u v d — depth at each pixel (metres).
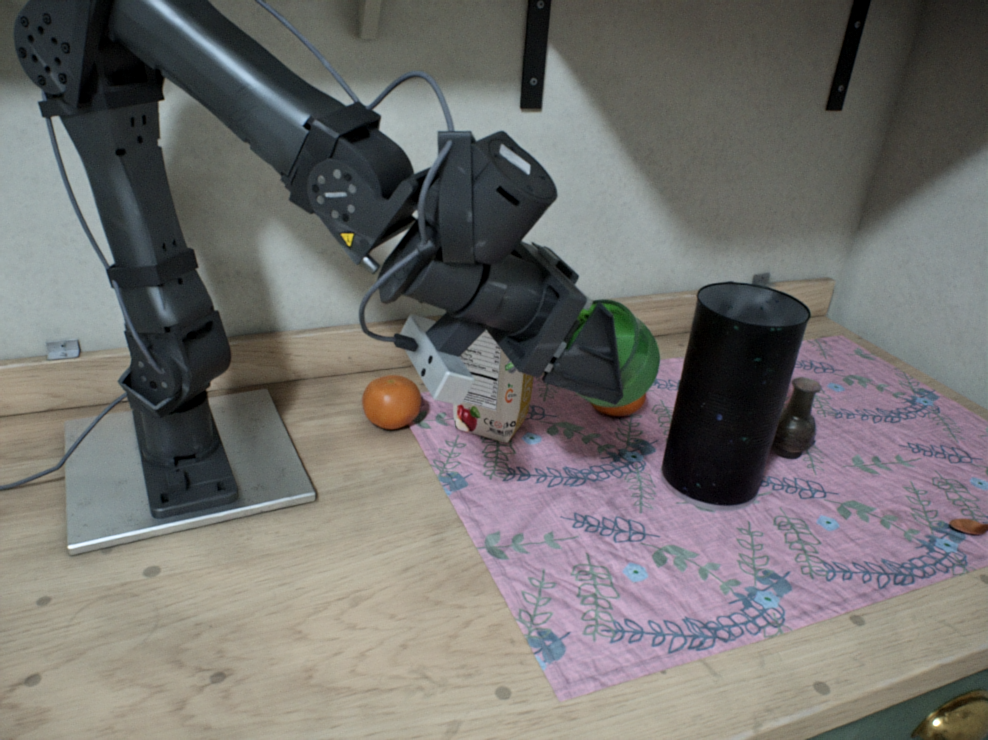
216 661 0.560
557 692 0.556
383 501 0.736
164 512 0.674
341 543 0.680
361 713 0.531
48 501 0.701
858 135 1.096
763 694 0.568
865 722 0.661
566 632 0.607
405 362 0.968
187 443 0.724
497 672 0.570
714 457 0.730
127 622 0.585
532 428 0.866
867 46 1.029
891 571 0.694
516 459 0.811
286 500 0.713
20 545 0.649
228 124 0.552
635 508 0.752
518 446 0.832
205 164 0.791
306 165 0.528
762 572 0.683
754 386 0.688
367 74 0.808
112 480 0.717
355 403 0.889
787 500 0.779
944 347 1.070
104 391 0.841
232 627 0.589
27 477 0.729
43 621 0.580
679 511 0.752
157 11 0.525
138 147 0.612
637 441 0.857
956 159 1.018
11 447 0.768
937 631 0.635
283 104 0.521
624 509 0.749
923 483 0.823
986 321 1.008
